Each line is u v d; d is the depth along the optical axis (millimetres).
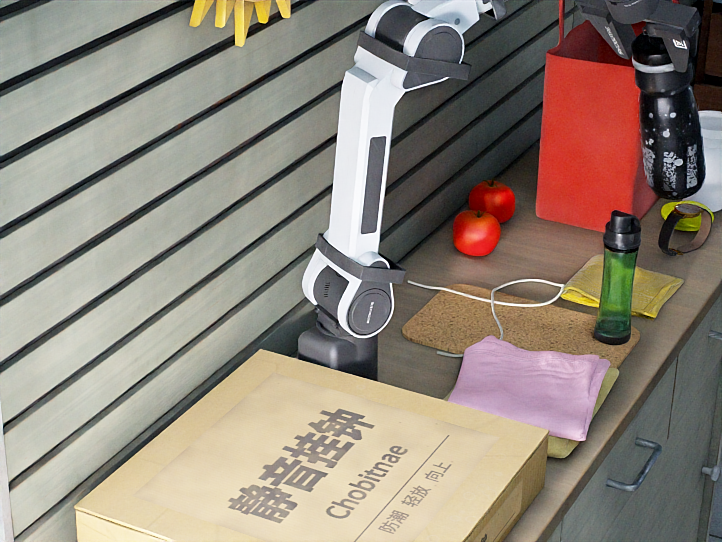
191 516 1464
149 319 1582
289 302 1831
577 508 1735
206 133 1582
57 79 1345
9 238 1335
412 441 1583
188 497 1490
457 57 1630
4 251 1333
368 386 1676
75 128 1386
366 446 1574
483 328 1923
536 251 2124
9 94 1292
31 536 1465
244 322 1744
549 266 2085
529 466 1573
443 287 2009
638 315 1967
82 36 1363
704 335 2124
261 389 1666
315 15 1731
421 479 1524
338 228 1698
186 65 1535
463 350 1874
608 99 2098
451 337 1901
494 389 1726
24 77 1319
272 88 1682
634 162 2119
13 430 1402
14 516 1433
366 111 1623
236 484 1511
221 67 1579
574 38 2214
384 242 2036
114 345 1535
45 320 1408
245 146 1671
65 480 1495
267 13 1567
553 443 1676
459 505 1488
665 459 2232
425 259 2096
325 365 1720
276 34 1663
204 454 1555
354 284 1685
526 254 2116
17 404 1399
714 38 3094
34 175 1346
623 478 1895
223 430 1594
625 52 1892
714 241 2163
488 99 2249
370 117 1626
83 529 1483
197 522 1456
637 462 1941
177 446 1568
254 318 1763
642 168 2161
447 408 1641
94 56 1385
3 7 1275
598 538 1851
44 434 1447
